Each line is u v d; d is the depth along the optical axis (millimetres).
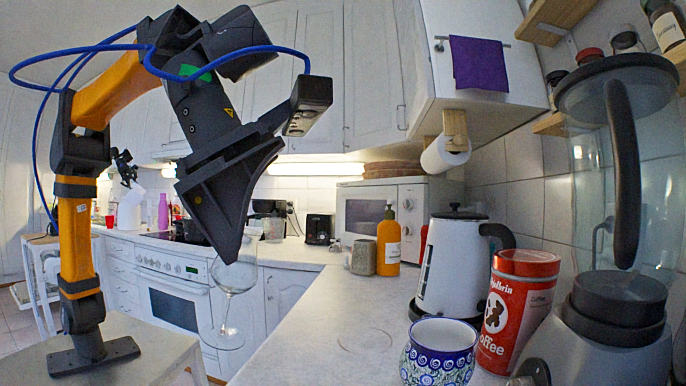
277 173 1545
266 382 250
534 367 133
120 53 1548
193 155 183
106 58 1546
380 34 959
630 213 61
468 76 399
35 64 1110
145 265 1119
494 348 234
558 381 97
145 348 341
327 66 1211
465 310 355
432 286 399
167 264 1069
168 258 1077
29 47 861
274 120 226
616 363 60
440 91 465
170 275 1088
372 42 1005
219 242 200
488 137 718
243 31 175
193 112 191
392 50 904
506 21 424
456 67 408
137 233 1214
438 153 547
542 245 451
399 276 723
